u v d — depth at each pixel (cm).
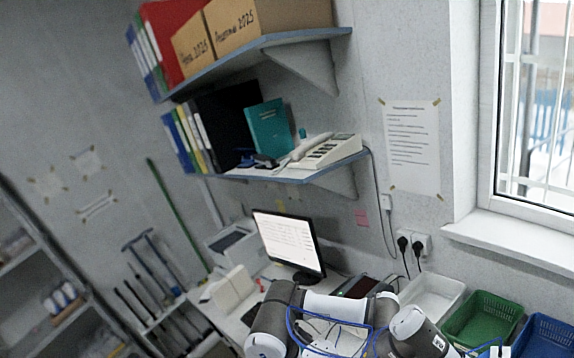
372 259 131.7
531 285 95.9
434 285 112.6
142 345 180.6
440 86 63.7
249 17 43.6
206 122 78.7
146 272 166.2
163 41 58.4
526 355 96.0
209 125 80.3
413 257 116.8
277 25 47.6
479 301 105.7
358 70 68.9
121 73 93.8
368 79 70.2
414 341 49.9
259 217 120.9
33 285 98.8
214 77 76.8
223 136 87.1
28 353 90.2
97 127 98.1
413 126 76.1
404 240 106.0
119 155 117.0
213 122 80.9
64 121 82.0
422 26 53.0
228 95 79.8
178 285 193.7
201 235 195.1
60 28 59.2
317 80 69.5
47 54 60.7
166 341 198.3
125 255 147.6
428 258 112.8
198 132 83.6
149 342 168.9
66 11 57.2
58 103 75.5
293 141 102.9
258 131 84.0
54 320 100.9
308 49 61.3
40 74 62.5
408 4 49.6
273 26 47.0
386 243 119.0
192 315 212.9
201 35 52.3
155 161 139.1
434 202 93.0
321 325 121.8
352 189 104.1
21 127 66.2
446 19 49.7
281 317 49.8
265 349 46.1
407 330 48.6
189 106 75.3
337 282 139.6
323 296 57.2
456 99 66.6
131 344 149.5
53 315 107.2
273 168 86.1
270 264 154.8
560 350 96.9
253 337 45.2
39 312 105.9
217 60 54.1
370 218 113.7
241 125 90.8
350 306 58.1
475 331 102.8
